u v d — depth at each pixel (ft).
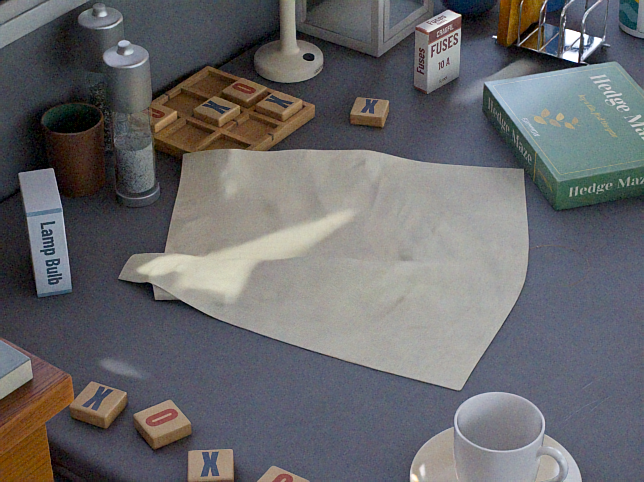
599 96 6.263
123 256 5.683
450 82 6.621
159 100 6.426
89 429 4.966
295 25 6.633
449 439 4.836
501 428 4.720
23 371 4.355
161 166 6.143
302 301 5.420
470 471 4.540
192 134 6.261
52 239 5.377
